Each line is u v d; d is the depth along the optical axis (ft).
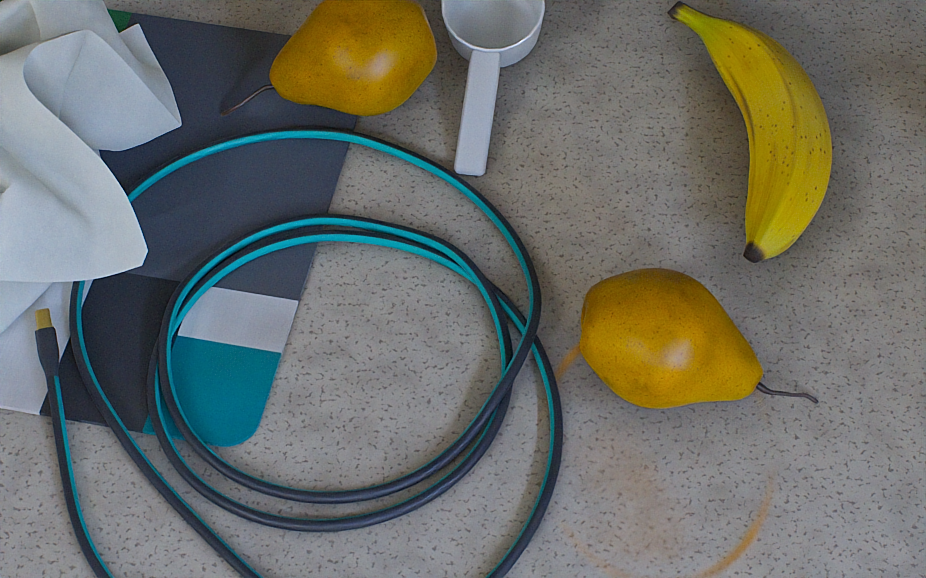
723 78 3.073
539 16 3.138
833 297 2.866
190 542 2.626
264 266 2.908
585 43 3.197
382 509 2.633
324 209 2.975
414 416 2.747
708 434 2.720
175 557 2.612
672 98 3.118
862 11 3.233
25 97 2.737
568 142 3.063
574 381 2.780
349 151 3.058
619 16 3.235
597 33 3.211
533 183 3.011
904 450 2.699
